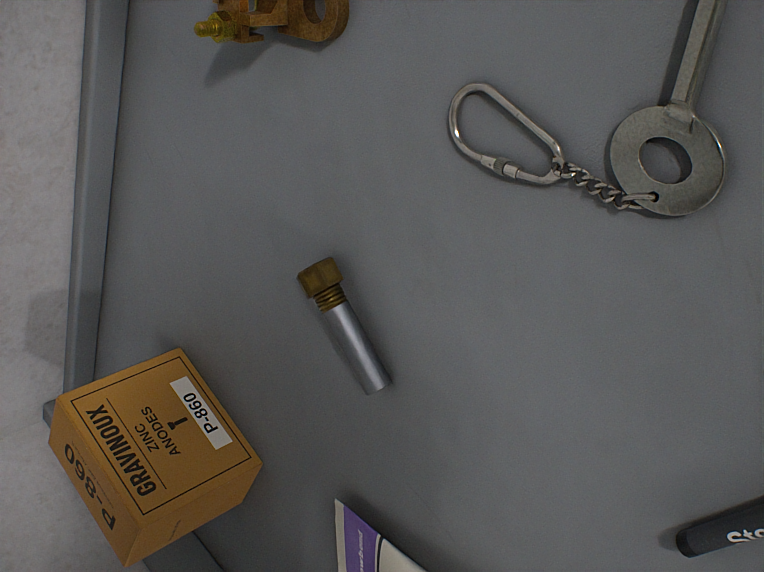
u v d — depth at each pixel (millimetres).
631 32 249
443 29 298
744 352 253
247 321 450
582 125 270
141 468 453
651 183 254
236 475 471
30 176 481
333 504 443
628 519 304
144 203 492
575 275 289
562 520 328
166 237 486
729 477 270
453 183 316
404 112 323
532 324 309
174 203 468
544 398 316
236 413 489
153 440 466
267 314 434
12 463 603
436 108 311
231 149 413
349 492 429
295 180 384
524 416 326
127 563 463
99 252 542
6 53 422
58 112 466
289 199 392
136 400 478
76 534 577
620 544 311
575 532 325
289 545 490
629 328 280
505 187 299
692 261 257
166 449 466
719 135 239
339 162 359
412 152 327
